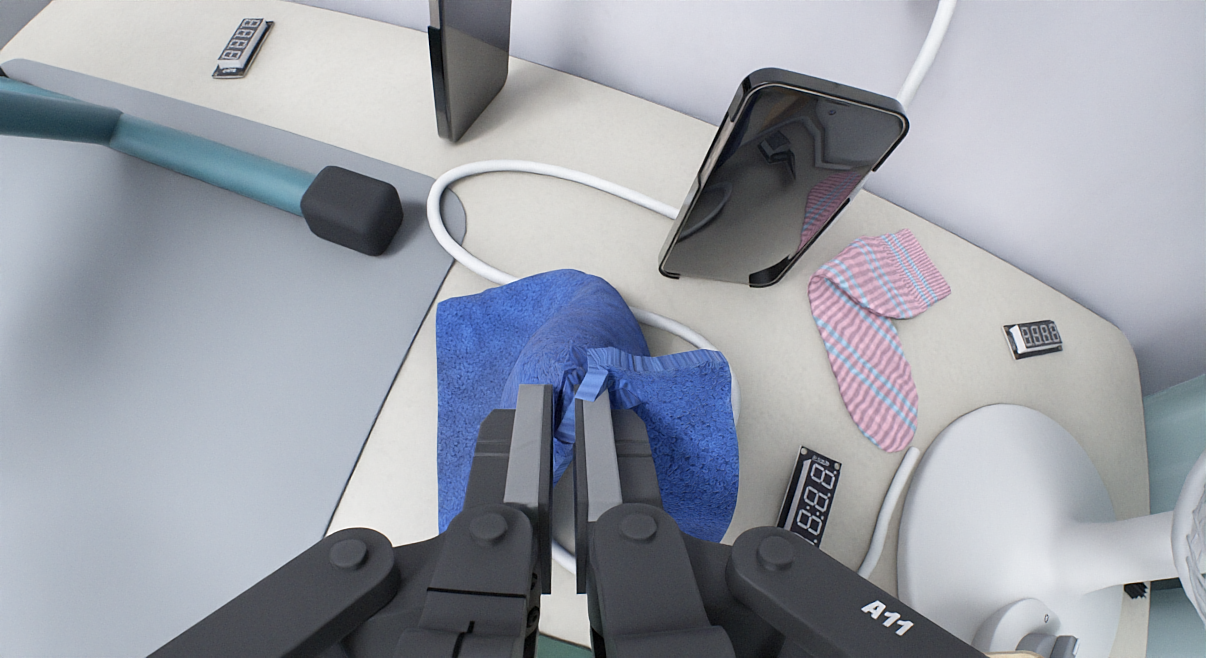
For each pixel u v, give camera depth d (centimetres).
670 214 33.0
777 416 29.5
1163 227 30.6
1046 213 35.1
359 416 25.6
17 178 26.7
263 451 24.0
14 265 24.5
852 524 27.7
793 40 31.9
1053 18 23.4
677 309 31.1
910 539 26.5
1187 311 35.6
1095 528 22.6
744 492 27.5
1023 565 24.5
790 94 18.9
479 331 27.4
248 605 5.6
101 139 26.0
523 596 6.2
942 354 33.3
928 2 26.2
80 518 20.6
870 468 29.2
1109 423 34.0
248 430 24.2
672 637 5.3
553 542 24.5
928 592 25.0
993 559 25.0
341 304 27.7
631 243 32.4
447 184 31.2
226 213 28.6
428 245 29.9
